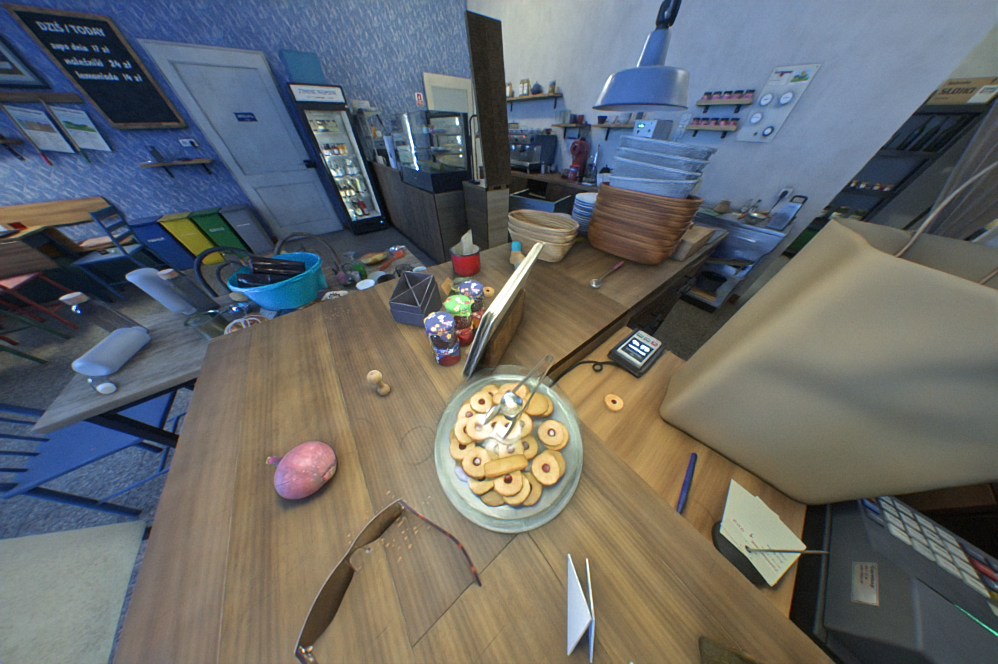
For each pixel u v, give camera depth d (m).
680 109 0.706
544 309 0.639
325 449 0.311
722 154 1.930
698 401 0.398
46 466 0.752
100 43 1.889
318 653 0.211
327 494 0.311
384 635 0.221
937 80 1.143
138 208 2.502
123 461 1.151
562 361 0.519
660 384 0.551
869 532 0.300
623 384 0.551
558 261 0.857
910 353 0.201
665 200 0.695
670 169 0.649
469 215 2.363
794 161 1.644
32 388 1.469
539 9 2.537
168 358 0.777
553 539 0.279
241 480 0.320
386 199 3.530
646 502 0.307
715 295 2.195
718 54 1.702
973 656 0.197
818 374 0.261
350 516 0.293
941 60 1.114
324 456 0.303
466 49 3.545
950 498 0.551
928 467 0.240
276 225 3.315
